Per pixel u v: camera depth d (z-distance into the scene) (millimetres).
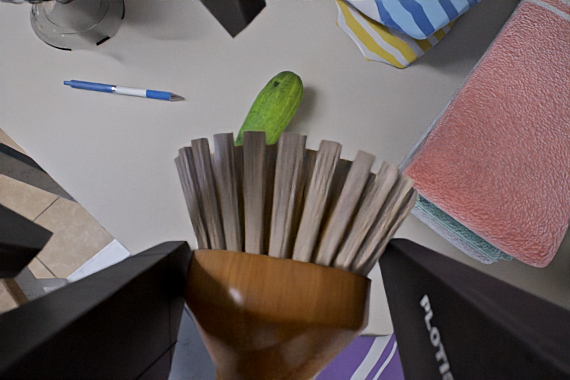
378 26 413
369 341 312
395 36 406
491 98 307
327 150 68
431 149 290
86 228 1227
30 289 318
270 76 397
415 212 342
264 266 69
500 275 347
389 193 80
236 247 75
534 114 305
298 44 411
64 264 1188
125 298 58
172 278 81
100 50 395
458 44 425
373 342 312
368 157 70
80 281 59
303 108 387
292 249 77
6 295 289
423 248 81
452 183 278
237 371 74
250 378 73
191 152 83
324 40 415
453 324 53
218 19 71
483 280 57
